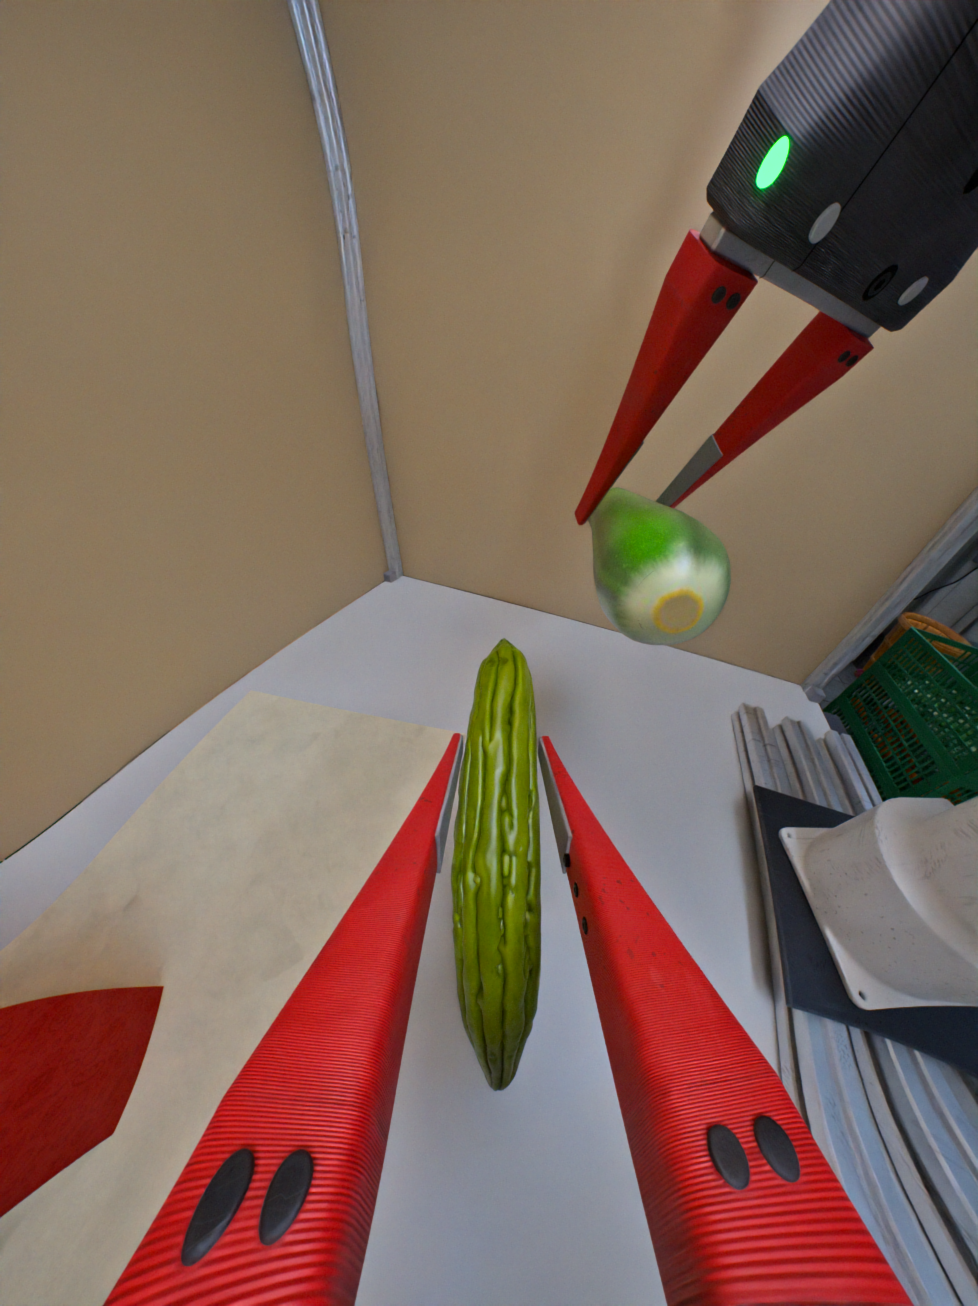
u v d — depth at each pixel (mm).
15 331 152
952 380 221
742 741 359
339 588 498
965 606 1607
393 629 484
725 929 227
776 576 389
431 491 486
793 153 52
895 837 179
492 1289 110
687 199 212
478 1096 153
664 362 97
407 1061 162
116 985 161
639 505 123
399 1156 132
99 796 248
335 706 362
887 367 232
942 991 144
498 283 294
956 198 61
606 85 192
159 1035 150
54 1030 114
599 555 116
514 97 206
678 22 175
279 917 208
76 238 160
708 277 72
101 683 241
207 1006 164
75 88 156
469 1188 126
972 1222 120
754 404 128
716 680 459
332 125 235
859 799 291
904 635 1032
